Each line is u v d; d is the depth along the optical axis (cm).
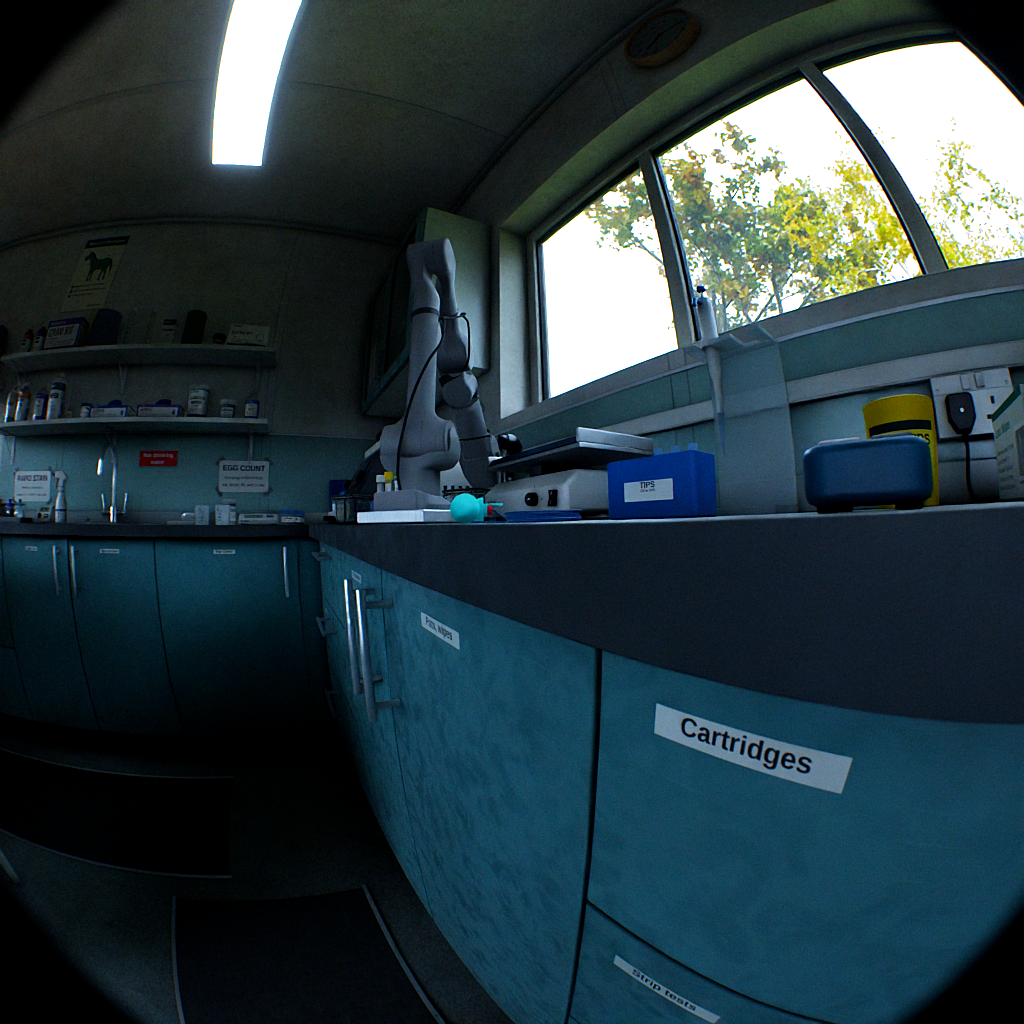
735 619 8.1
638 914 13.2
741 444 66.8
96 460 117.4
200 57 43.4
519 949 22.7
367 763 76.2
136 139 63.5
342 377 192.6
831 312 49.3
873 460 11.3
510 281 144.8
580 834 17.6
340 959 38.6
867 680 5.3
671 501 37.1
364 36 66.9
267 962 30.3
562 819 19.0
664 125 83.7
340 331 191.7
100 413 107.9
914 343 37.5
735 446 67.9
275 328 171.8
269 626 120.2
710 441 72.5
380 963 40.2
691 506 35.3
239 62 55.2
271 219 162.0
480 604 18.4
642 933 12.6
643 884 13.4
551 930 19.0
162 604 98.2
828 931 5.4
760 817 9.7
